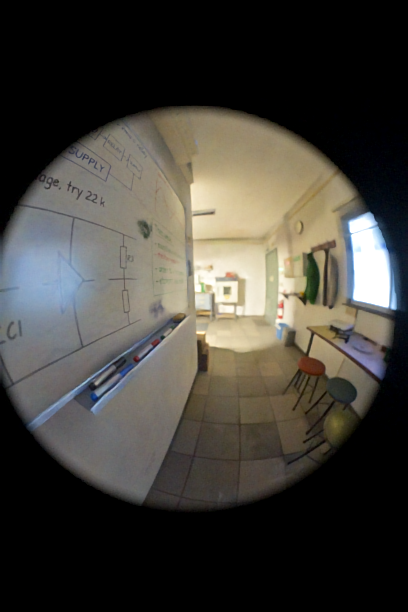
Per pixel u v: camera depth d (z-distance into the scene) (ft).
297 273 5.380
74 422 0.436
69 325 0.579
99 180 0.543
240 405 3.208
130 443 0.897
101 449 0.523
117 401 0.931
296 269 5.433
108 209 0.758
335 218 2.051
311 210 3.246
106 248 0.849
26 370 0.245
